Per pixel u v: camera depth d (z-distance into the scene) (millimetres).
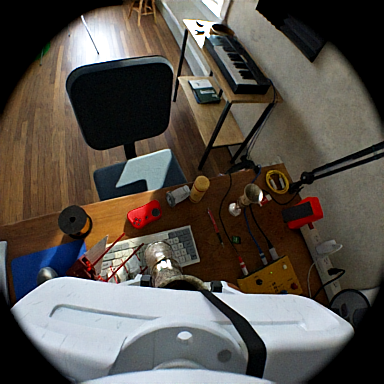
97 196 1319
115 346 69
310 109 942
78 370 60
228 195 684
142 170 952
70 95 558
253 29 1142
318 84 858
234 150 1702
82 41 1963
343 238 911
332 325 83
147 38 2223
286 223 696
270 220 685
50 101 1535
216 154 1710
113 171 914
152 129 857
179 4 2025
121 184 898
